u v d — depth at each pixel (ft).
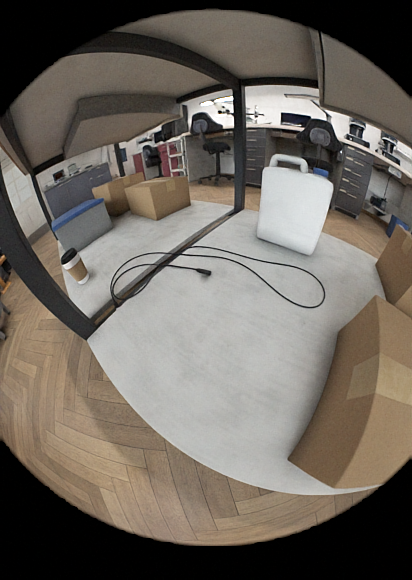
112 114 0.783
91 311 0.925
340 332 0.682
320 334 0.738
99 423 0.715
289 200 1.042
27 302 1.763
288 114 4.028
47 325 1.443
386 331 0.309
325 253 1.312
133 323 0.867
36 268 0.384
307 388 0.535
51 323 1.484
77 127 0.659
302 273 1.118
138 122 1.393
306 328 0.782
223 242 1.473
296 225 1.142
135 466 0.465
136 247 1.523
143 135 9.216
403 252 0.611
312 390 0.520
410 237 0.509
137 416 0.871
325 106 0.570
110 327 0.838
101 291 1.075
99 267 1.321
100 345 0.737
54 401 0.677
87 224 1.623
